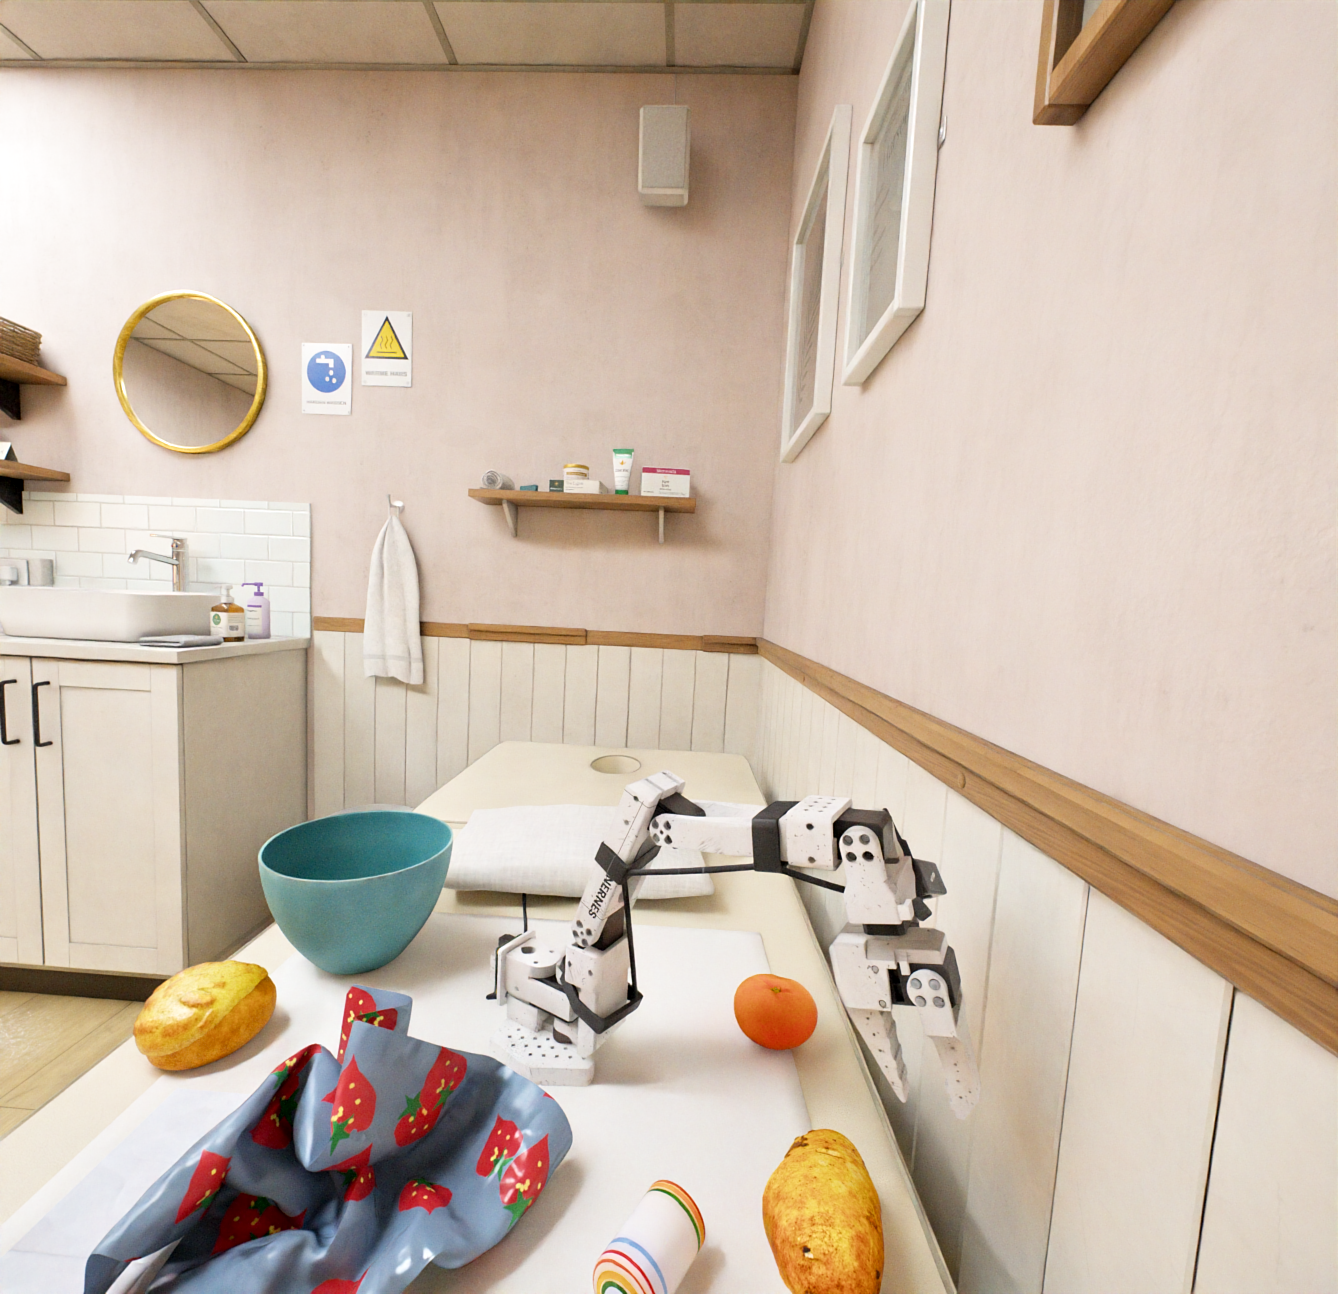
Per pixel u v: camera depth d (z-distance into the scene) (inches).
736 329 69.94
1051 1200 14.77
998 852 17.88
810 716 43.96
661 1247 13.35
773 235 68.87
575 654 73.94
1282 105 10.40
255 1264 12.71
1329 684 9.17
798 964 26.92
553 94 68.71
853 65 41.85
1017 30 19.58
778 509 65.80
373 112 69.82
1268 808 10.01
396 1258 13.05
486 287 70.88
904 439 28.01
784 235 68.82
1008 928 17.13
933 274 25.56
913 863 16.08
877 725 27.97
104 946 58.93
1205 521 11.51
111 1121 17.57
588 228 69.77
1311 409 9.65
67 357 73.98
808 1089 19.96
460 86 69.12
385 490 73.50
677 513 72.05
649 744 74.45
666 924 29.72
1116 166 14.52
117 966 59.05
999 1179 16.93
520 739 75.18
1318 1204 8.80
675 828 17.10
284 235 71.49
